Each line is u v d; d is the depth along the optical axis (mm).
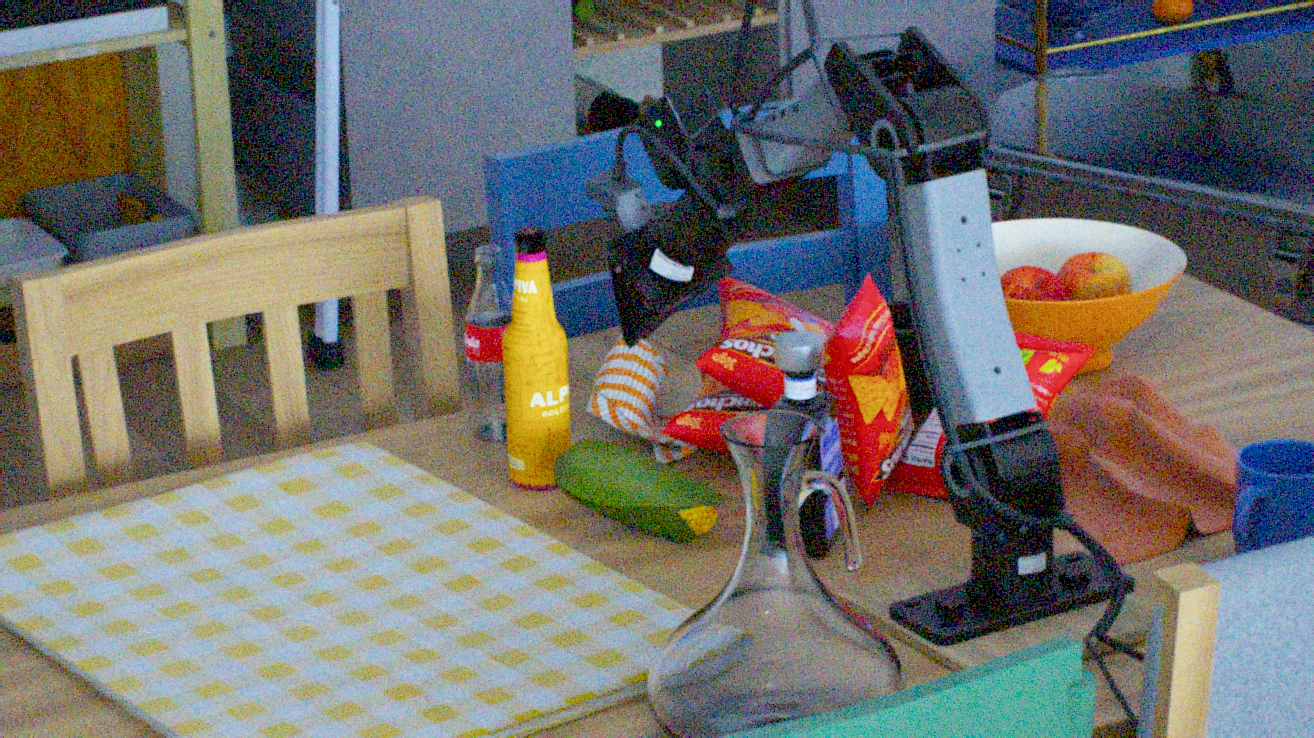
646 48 6483
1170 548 3190
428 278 3588
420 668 2990
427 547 3216
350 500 3313
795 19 6116
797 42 6130
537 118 5946
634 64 6481
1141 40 6521
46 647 3060
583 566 3161
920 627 3019
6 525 3322
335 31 5669
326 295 3564
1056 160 5533
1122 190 5464
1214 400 3511
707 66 6365
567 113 5968
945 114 3008
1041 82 5901
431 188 5893
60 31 5692
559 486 3363
